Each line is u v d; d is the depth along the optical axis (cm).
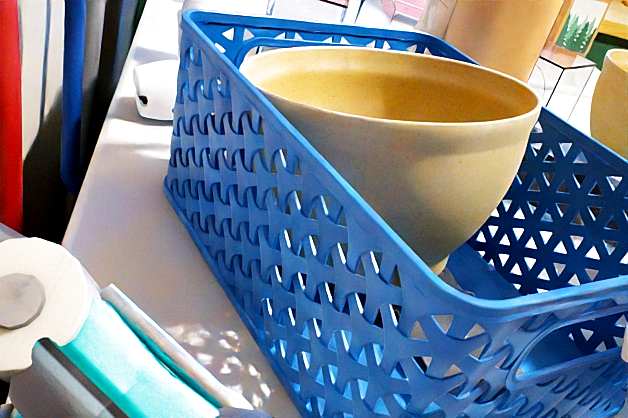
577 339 41.2
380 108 45.9
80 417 5.1
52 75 74.1
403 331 25.0
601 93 64.4
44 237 89.3
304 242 30.3
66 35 55.3
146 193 44.1
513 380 27.5
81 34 55.5
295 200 30.5
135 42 65.3
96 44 66.1
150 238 40.3
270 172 32.4
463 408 26.8
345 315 28.1
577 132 40.8
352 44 47.8
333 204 27.9
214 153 37.2
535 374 28.5
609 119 63.3
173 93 50.6
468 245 48.0
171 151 42.8
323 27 45.7
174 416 5.3
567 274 41.7
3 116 37.3
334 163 32.1
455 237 35.5
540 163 43.1
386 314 25.7
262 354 34.7
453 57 48.8
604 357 31.0
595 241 40.1
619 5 216.7
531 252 43.8
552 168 42.4
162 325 34.6
